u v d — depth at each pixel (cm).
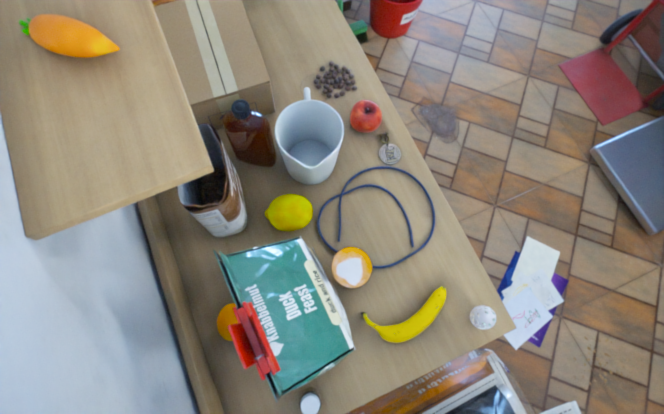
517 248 172.3
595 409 152.3
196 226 86.6
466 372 105.9
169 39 87.3
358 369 77.5
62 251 47.0
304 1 106.5
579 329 161.6
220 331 74.8
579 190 180.9
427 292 82.2
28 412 32.4
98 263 54.9
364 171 90.2
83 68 47.5
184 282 82.8
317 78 98.3
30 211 41.8
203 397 67.7
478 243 173.0
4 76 47.1
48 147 44.2
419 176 90.5
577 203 178.9
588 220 176.4
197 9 89.9
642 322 162.5
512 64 202.7
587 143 188.5
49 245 44.9
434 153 186.7
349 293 82.2
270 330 53.6
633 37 207.5
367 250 85.0
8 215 39.9
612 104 194.6
